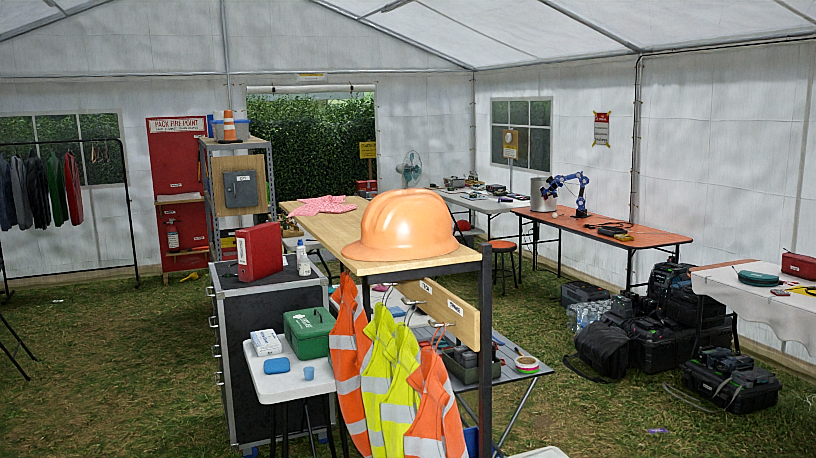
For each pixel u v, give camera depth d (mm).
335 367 2270
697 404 3660
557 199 6345
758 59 4030
